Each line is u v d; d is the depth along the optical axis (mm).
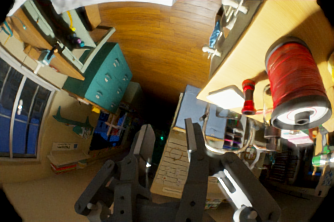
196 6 572
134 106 2658
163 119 6918
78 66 744
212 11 566
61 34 629
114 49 1248
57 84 929
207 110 827
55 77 860
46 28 243
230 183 52
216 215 1257
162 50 1236
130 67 1864
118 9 708
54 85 879
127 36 1106
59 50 477
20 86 348
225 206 1600
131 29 983
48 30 270
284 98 85
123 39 1170
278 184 2117
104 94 1410
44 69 638
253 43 130
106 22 887
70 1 114
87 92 1045
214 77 282
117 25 935
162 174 1797
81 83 1055
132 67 1847
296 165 1689
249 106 203
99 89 1259
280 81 95
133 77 2254
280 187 1885
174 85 2066
